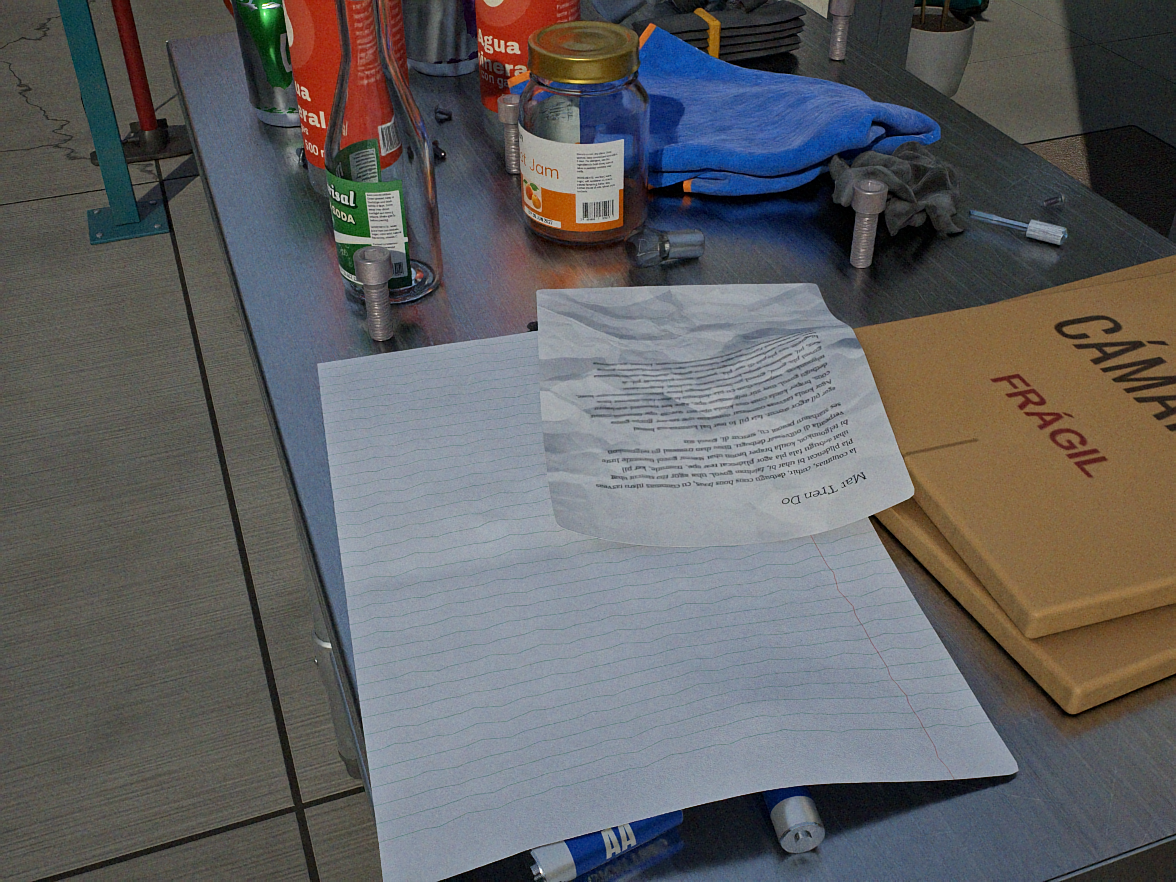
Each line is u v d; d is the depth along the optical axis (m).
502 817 0.395
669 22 0.915
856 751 0.413
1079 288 0.616
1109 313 0.597
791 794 0.395
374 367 0.603
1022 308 0.601
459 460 0.543
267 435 1.985
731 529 0.515
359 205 0.626
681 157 0.749
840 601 0.483
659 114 0.833
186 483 1.890
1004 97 3.060
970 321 0.592
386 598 0.485
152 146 2.790
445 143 0.824
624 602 0.480
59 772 1.465
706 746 0.410
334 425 0.565
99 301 2.316
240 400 2.061
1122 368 0.560
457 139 0.829
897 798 0.411
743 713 0.421
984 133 0.832
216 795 1.438
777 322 0.632
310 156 0.742
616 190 0.691
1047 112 2.986
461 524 0.513
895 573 0.495
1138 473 0.500
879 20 2.622
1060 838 0.399
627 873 0.390
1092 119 2.951
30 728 1.517
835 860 0.393
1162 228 2.505
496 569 0.496
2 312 2.287
